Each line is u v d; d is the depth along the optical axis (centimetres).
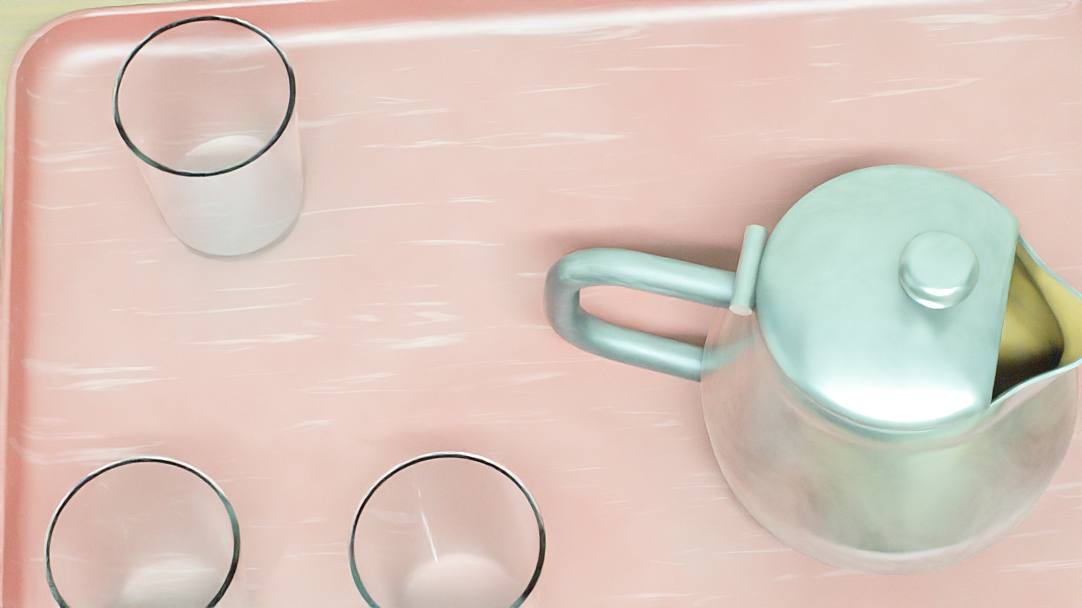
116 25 111.4
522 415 105.2
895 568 98.8
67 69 111.8
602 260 96.6
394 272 107.8
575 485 104.0
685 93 110.3
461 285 107.5
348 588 102.8
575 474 104.2
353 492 104.3
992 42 110.6
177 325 107.3
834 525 97.0
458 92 110.8
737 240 107.7
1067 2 110.9
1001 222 94.9
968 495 95.9
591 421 105.0
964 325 93.2
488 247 108.1
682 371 101.9
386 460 104.7
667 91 110.4
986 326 93.4
